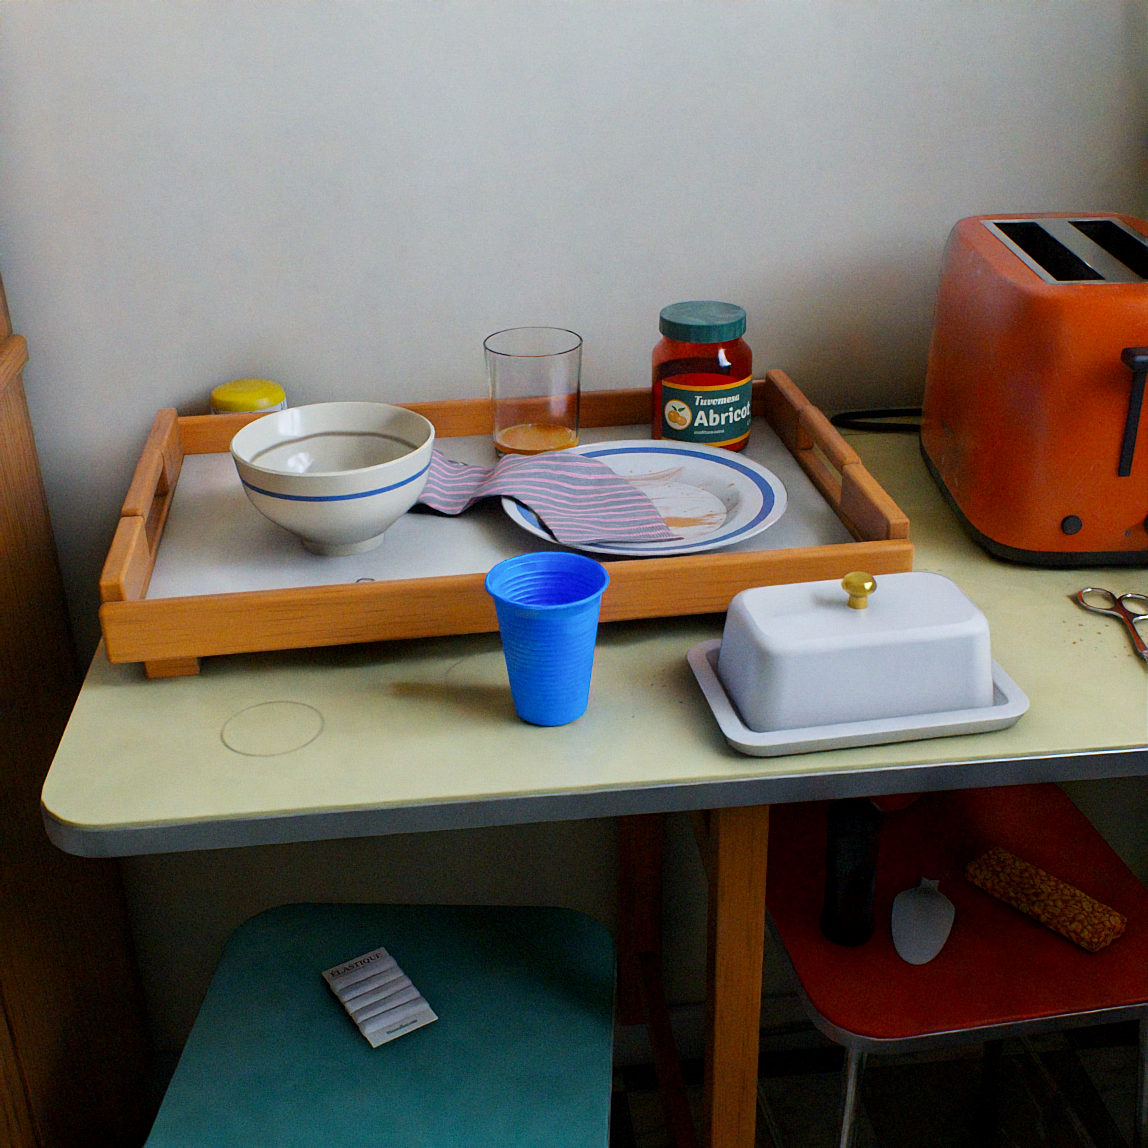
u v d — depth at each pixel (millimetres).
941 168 1209
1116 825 1541
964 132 1198
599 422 1180
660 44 1141
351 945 1107
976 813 1244
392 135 1150
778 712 801
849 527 991
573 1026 1026
